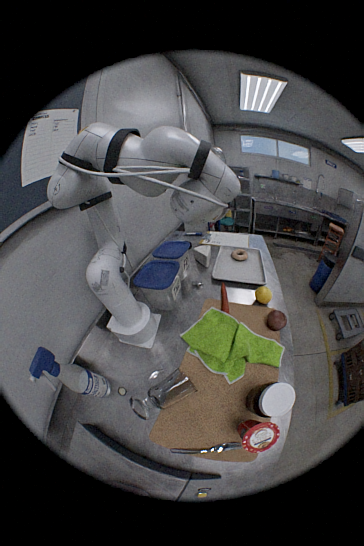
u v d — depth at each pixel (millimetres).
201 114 986
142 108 235
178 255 483
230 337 330
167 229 797
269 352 281
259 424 101
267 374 248
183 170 128
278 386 150
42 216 140
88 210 228
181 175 855
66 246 233
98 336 334
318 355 791
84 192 141
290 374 228
